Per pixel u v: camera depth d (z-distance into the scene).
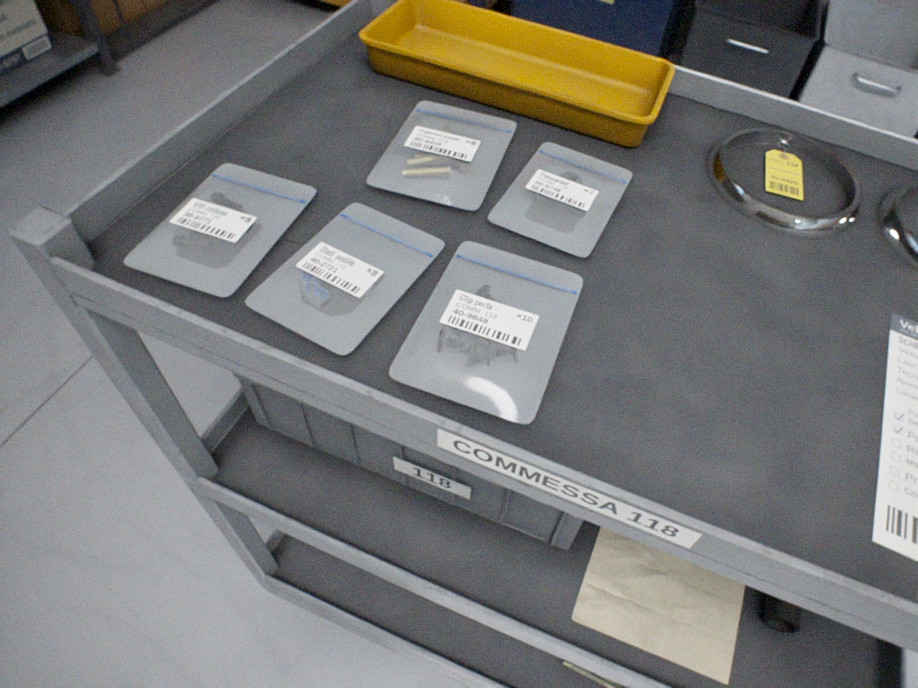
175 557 1.160
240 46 2.330
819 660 0.641
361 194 0.520
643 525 0.354
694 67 2.144
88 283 0.404
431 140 0.540
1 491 1.197
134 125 1.965
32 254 0.406
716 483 0.385
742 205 0.554
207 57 2.259
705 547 0.347
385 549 0.670
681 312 0.474
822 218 0.542
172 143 0.502
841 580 0.323
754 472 0.393
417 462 0.659
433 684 1.075
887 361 0.465
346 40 0.679
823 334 0.475
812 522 0.375
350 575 0.978
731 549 0.338
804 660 0.640
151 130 1.957
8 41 1.846
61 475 1.232
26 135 1.881
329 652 1.088
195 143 0.527
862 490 0.393
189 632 1.082
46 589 1.097
